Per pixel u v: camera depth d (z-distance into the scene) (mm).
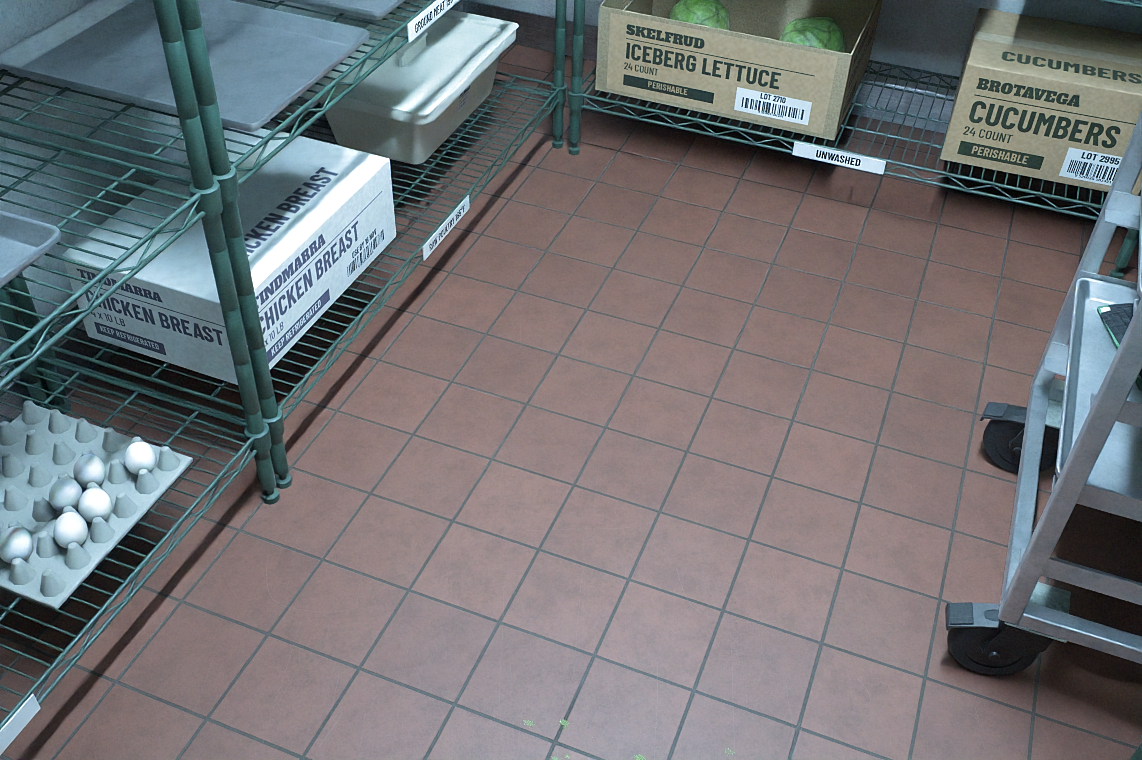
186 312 1769
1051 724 1595
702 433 2013
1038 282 2381
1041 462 1913
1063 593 1572
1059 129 2303
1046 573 1486
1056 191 2652
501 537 1821
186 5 1334
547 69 3040
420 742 1546
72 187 1919
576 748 1546
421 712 1581
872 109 2873
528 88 2681
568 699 1603
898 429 2035
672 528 1845
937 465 1970
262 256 1813
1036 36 2391
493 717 1578
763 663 1657
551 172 2652
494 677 1626
